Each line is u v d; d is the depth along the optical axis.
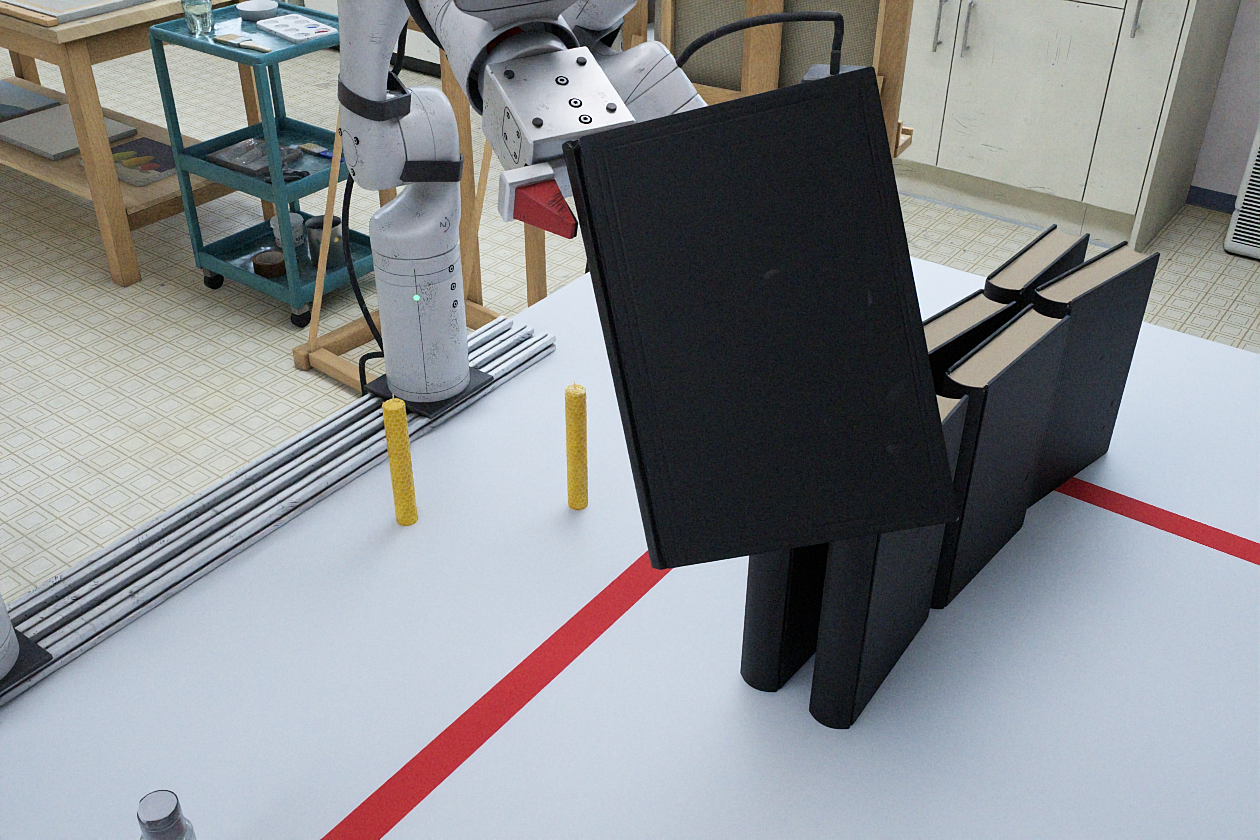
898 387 0.630
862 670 0.961
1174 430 1.353
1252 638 1.077
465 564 1.156
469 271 2.795
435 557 1.164
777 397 0.643
